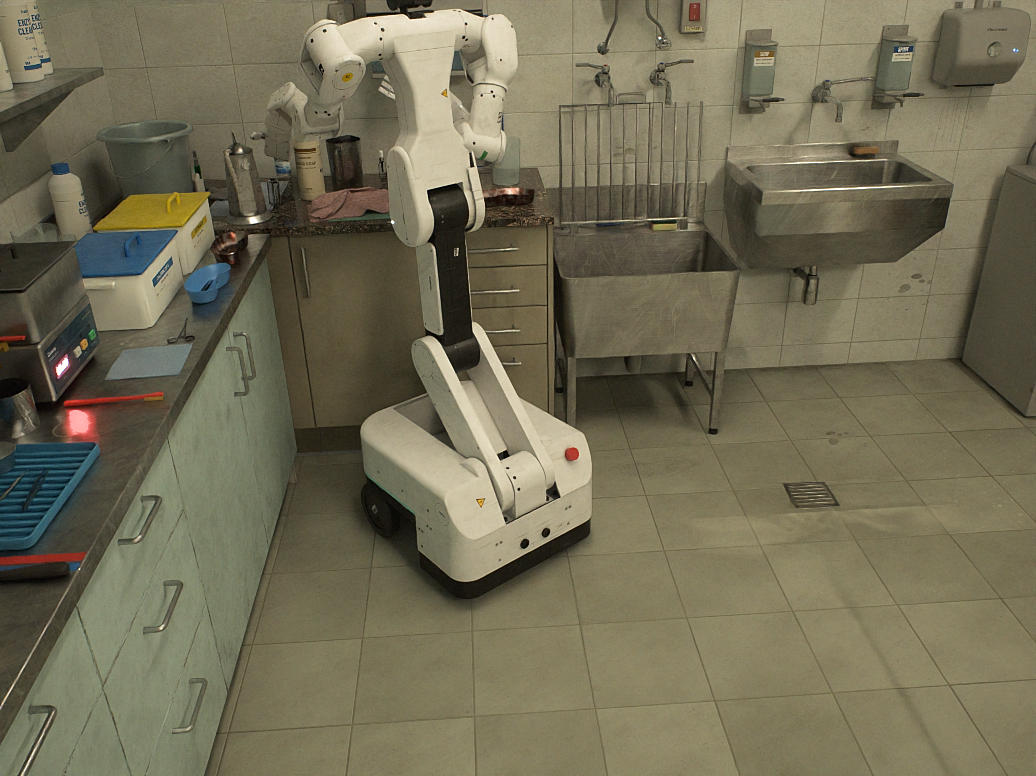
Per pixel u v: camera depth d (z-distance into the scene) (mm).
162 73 3164
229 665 2171
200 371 1985
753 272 3657
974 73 3205
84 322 1929
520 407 2603
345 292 2964
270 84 3204
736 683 2297
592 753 2116
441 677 2338
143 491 1672
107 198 3117
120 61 3137
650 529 2875
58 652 1310
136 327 2122
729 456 3246
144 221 2403
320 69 2174
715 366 3257
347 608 2579
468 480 2464
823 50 3270
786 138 3411
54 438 1687
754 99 3150
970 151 3480
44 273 1765
